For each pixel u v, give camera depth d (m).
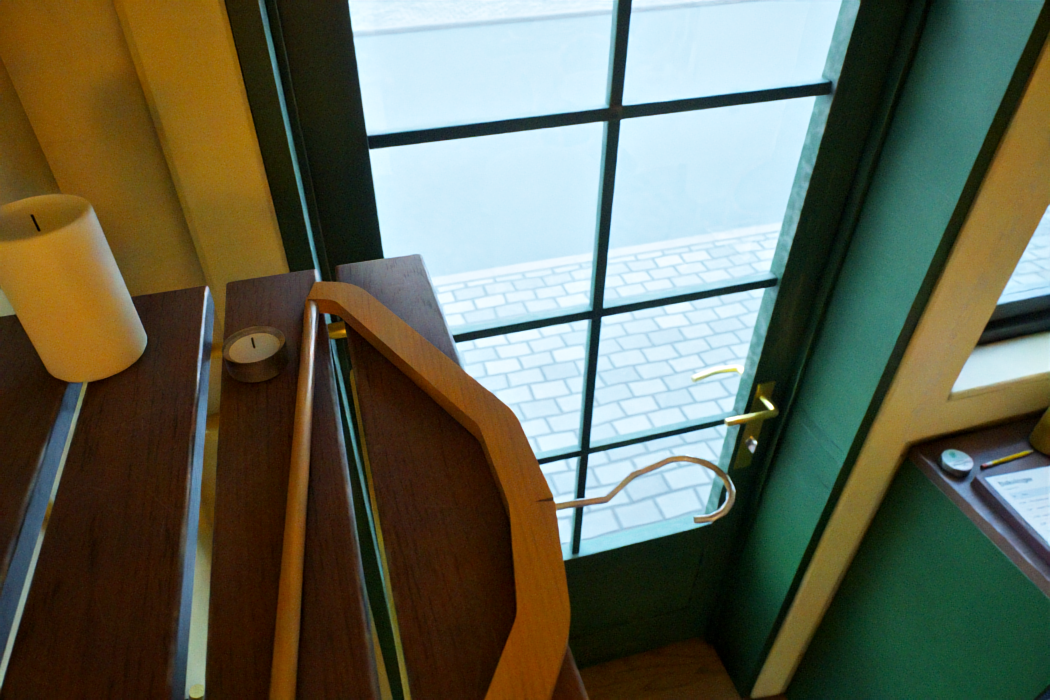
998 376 1.369
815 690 1.892
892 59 1.095
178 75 0.651
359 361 0.439
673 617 2.068
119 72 0.651
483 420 0.377
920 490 1.392
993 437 1.409
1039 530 1.207
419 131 0.981
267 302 0.493
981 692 1.335
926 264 1.118
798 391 1.508
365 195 1.007
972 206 1.053
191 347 0.454
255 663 0.286
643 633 2.080
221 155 0.708
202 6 0.627
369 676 0.281
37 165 0.655
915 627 1.476
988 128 0.973
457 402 0.388
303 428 0.377
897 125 1.124
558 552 0.310
